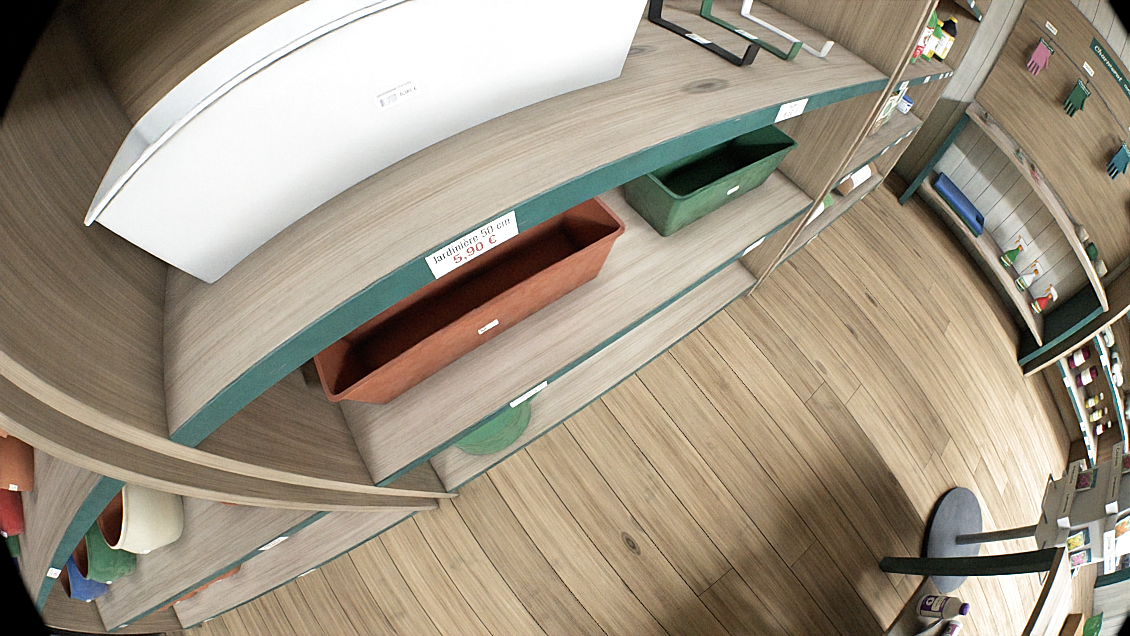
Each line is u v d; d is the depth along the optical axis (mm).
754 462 1053
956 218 1346
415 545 914
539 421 981
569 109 317
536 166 279
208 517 423
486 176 273
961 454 1025
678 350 1212
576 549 939
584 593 881
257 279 230
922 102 1109
